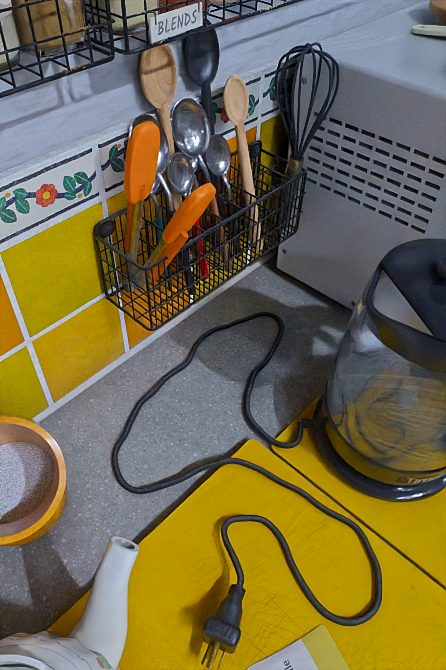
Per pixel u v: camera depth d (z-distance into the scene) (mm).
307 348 659
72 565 473
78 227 476
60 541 487
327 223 631
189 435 569
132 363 635
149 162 428
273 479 519
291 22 558
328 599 448
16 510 466
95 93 427
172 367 632
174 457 551
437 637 429
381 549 479
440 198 512
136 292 590
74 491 521
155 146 418
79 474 534
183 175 510
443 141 479
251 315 687
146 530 497
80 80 410
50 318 511
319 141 576
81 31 307
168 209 525
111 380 617
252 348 657
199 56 481
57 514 495
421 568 475
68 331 540
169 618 435
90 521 501
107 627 359
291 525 492
